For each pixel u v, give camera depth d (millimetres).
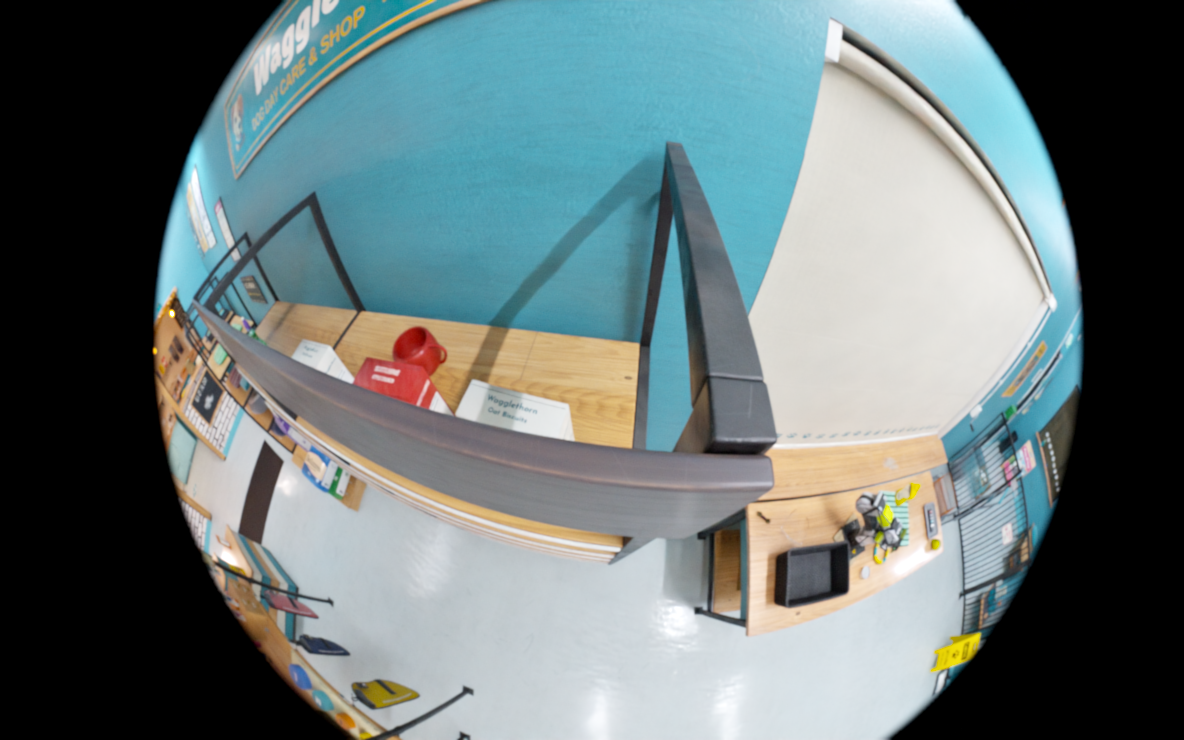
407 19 201
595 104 369
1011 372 568
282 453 1394
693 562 1490
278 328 623
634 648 1106
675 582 1405
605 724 700
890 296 581
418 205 503
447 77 316
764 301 673
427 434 83
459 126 389
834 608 665
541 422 331
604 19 263
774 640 1045
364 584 1019
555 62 317
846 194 441
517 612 1207
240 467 979
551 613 1234
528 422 330
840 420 1041
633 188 470
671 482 81
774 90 306
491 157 437
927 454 1093
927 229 414
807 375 850
